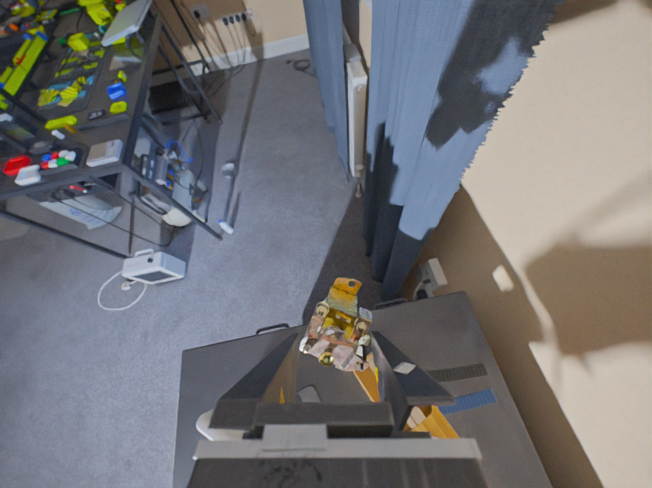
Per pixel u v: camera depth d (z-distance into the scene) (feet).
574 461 1.220
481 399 1.249
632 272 0.805
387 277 2.885
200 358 1.506
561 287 1.078
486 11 0.627
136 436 3.821
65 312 4.884
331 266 4.622
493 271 1.526
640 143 0.716
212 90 7.494
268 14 6.933
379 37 1.398
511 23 0.623
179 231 5.391
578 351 1.064
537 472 1.117
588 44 0.788
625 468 0.972
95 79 3.785
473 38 0.684
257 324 4.329
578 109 0.858
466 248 1.778
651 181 0.711
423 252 2.652
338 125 4.529
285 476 0.244
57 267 5.375
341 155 5.244
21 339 4.751
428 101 1.112
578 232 0.952
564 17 0.838
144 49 4.032
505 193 1.284
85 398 4.150
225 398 0.310
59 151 3.031
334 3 2.566
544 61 0.937
